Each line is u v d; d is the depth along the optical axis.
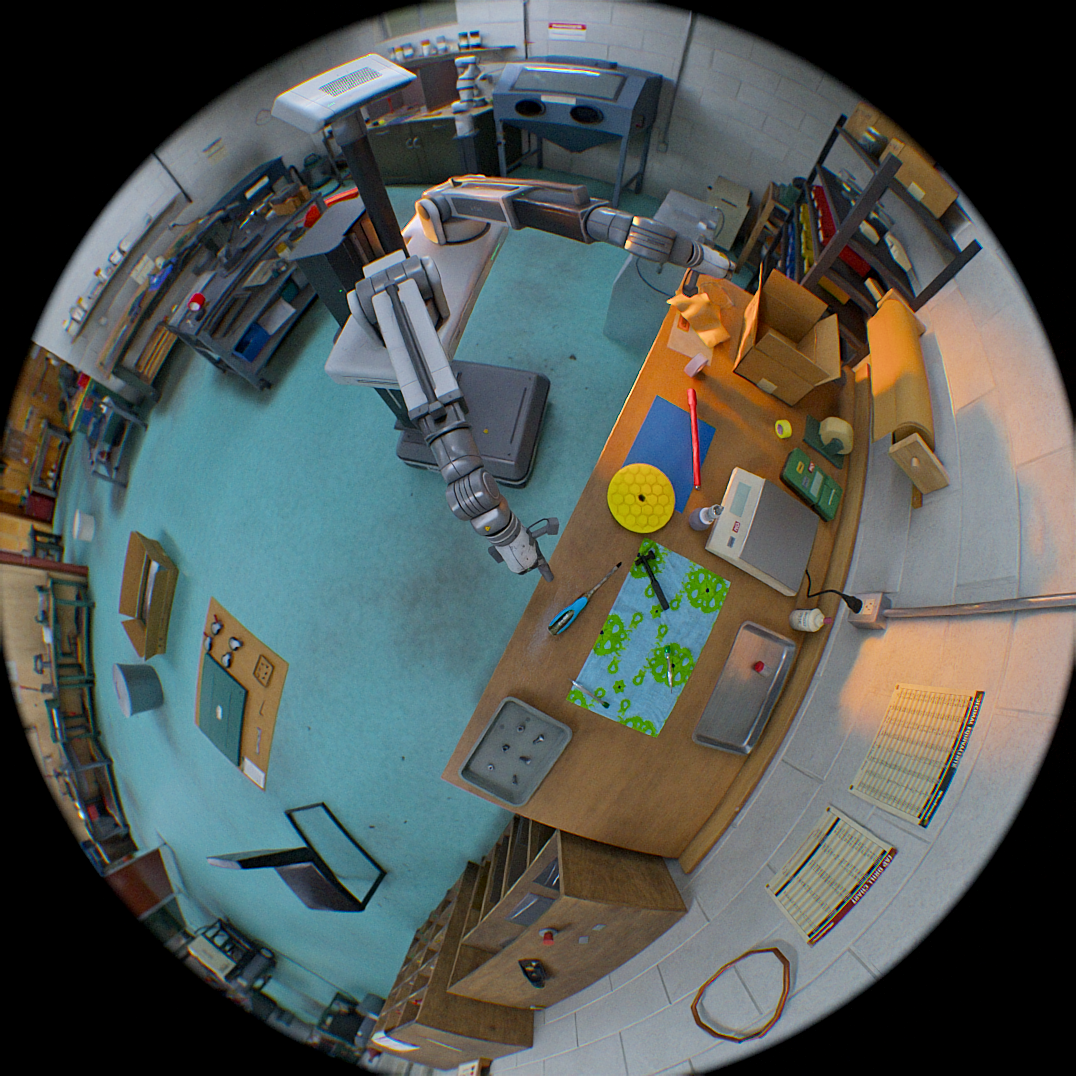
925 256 0.386
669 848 0.833
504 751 0.865
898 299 0.521
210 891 1.411
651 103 0.997
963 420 0.393
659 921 0.599
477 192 0.577
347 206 0.601
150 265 1.087
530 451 1.676
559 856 0.812
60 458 1.988
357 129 0.291
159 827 1.494
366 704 1.755
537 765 0.869
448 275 0.800
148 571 1.795
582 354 1.943
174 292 1.685
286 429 1.920
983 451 0.319
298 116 0.158
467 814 1.687
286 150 1.496
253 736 1.716
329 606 1.810
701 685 0.889
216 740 1.664
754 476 0.898
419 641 1.791
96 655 1.731
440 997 0.514
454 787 1.707
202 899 1.348
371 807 1.685
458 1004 0.498
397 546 1.840
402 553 1.836
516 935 0.891
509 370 1.658
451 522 1.850
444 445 0.627
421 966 0.829
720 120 0.982
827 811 0.470
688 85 0.751
